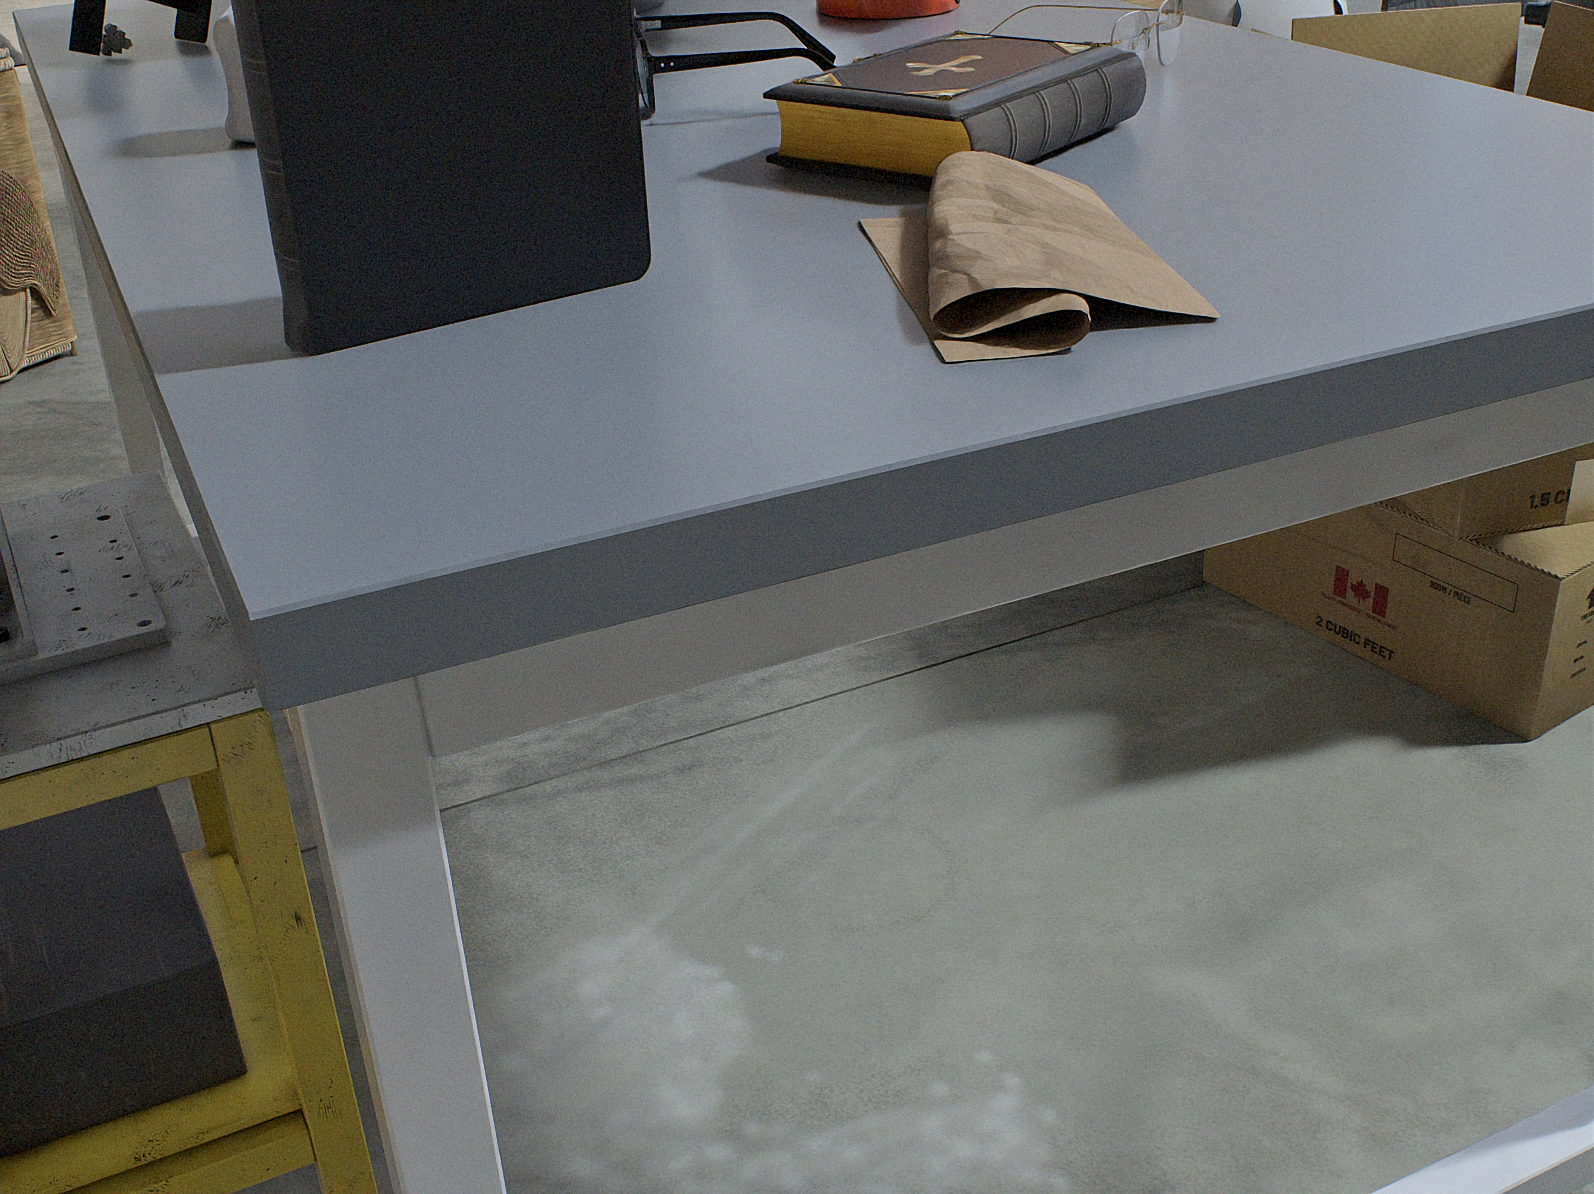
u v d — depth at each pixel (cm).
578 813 167.4
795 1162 126.6
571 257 69.6
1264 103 97.3
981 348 62.6
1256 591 197.9
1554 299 65.7
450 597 49.0
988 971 144.7
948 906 152.6
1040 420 56.6
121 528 115.1
